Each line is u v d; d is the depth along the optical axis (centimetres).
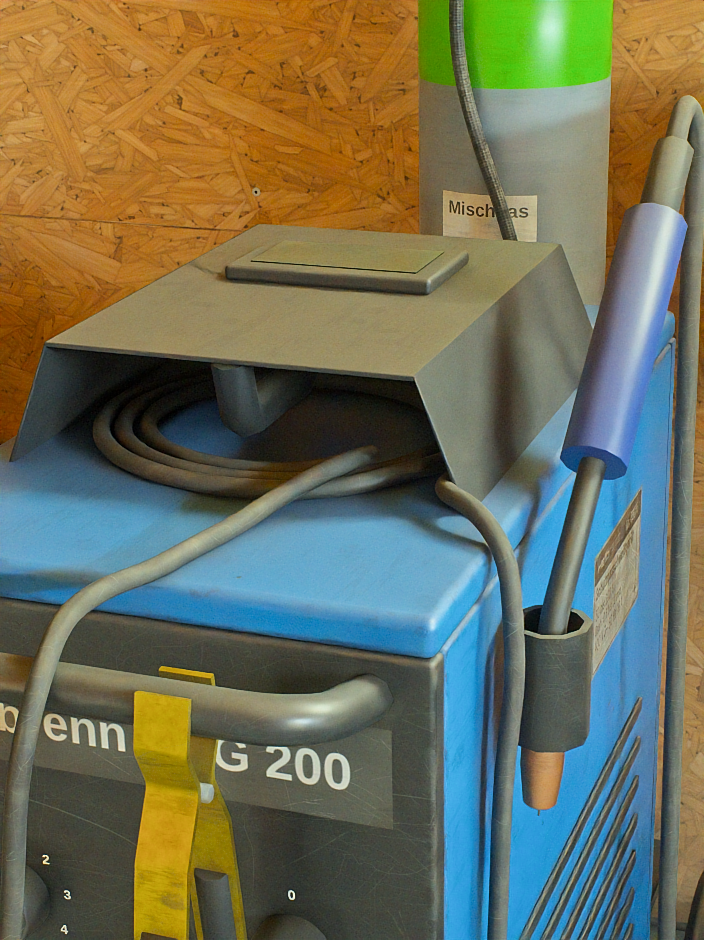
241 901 83.6
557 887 109.0
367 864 85.3
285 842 86.5
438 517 91.0
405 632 80.4
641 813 133.2
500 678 91.3
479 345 98.0
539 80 129.9
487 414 96.5
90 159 168.2
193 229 167.0
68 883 92.1
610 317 95.1
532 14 128.3
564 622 89.0
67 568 86.1
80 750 88.9
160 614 84.7
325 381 109.7
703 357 154.3
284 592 83.0
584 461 92.5
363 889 85.9
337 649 82.2
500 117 130.9
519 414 100.4
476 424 94.8
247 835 87.2
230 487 93.5
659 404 122.9
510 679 87.3
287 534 89.4
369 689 79.8
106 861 90.7
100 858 90.8
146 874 78.1
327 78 157.7
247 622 83.1
